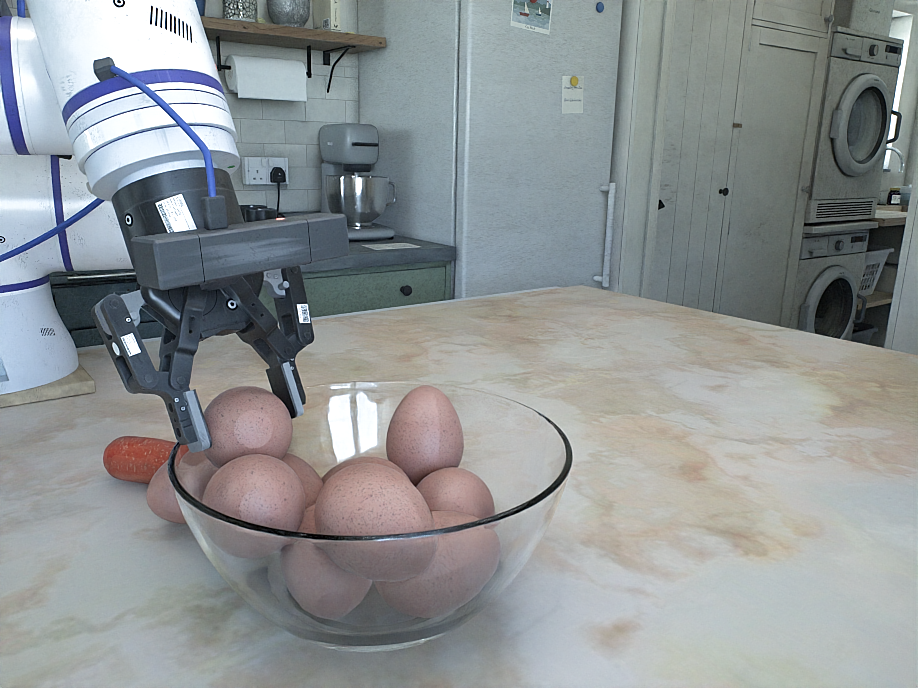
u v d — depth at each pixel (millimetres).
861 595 503
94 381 876
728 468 703
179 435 454
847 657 440
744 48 2773
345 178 2200
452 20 2068
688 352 1112
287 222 428
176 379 445
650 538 572
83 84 431
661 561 540
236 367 992
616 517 604
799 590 507
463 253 2175
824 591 507
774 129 3054
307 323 513
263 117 2387
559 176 2317
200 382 927
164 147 435
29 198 801
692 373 1005
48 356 861
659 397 904
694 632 461
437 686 410
